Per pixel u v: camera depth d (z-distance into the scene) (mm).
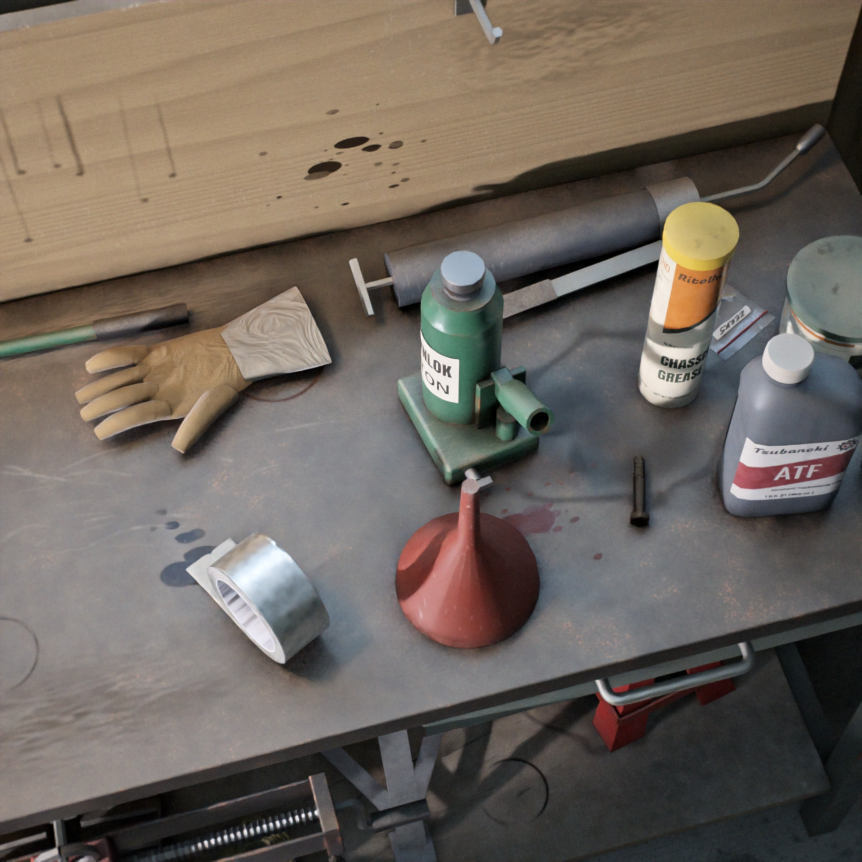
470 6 1455
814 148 1735
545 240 1605
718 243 1371
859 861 2203
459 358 1424
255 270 1650
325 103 1513
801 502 1481
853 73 1755
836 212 1690
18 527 1496
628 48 1562
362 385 1578
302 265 1653
